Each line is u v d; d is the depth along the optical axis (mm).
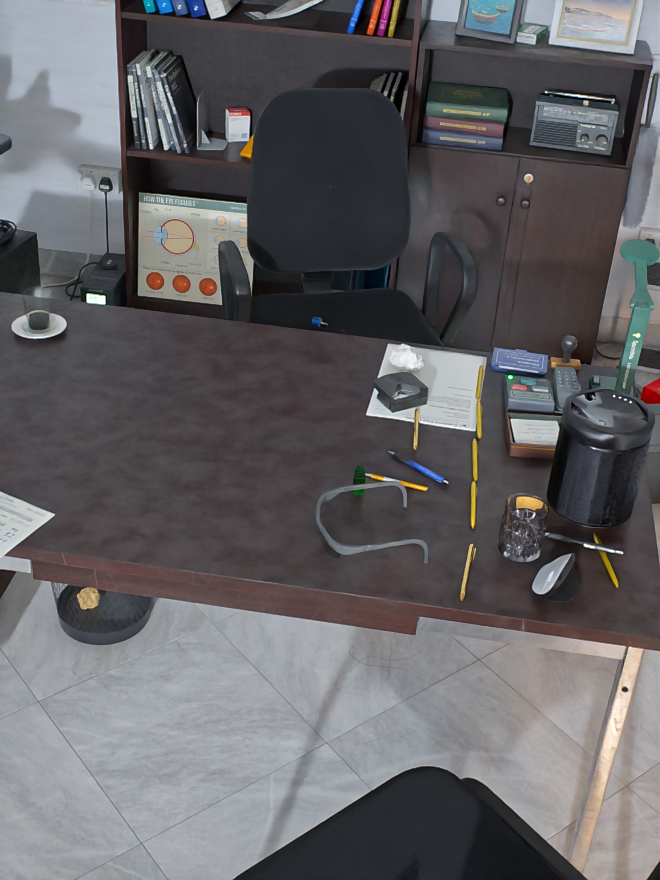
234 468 2064
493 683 2707
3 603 2837
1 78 3994
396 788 1848
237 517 1945
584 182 3559
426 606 1789
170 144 3764
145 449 2098
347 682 2682
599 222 3619
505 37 3457
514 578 1854
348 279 4157
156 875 2225
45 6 3839
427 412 2260
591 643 1811
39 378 2282
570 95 3582
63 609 2823
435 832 1763
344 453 2125
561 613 1791
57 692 2604
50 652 2707
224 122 3926
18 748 2463
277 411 2232
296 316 3104
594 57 3395
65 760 2444
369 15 3659
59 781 2397
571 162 3543
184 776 2427
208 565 1837
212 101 3894
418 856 1727
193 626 2808
